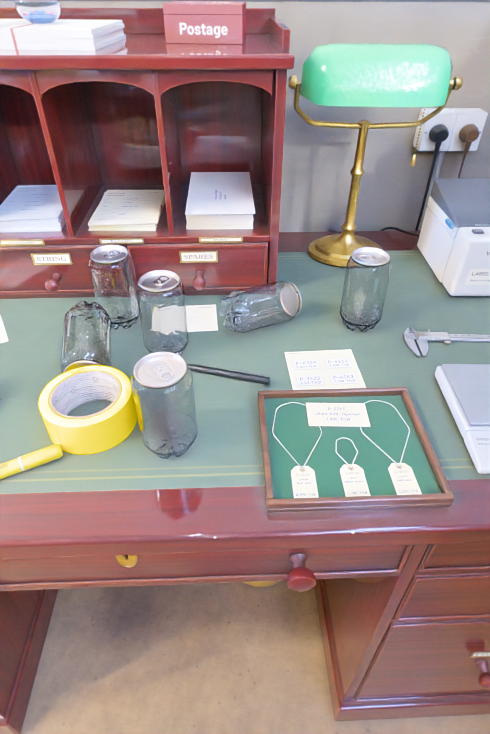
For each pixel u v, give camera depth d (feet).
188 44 2.184
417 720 3.224
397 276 2.862
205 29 2.160
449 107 3.053
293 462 1.750
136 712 3.253
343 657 3.007
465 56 2.874
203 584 3.932
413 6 2.705
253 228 2.539
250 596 3.858
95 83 2.672
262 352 2.288
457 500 1.653
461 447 1.837
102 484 1.698
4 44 2.018
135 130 2.837
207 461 1.780
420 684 2.884
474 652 2.557
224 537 1.551
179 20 2.145
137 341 2.352
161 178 3.025
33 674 3.369
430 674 2.769
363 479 1.691
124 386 1.865
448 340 2.341
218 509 1.622
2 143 2.766
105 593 3.873
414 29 2.776
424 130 3.018
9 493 1.668
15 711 3.084
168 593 3.875
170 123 2.414
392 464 1.742
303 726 3.196
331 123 2.579
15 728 3.078
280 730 3.179
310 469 1.724
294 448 1.801
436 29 2.780
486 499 1.657
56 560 1.754
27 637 3.345
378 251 2.280
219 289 2.649
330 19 2.729
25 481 1.707
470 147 3.097
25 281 2.583
